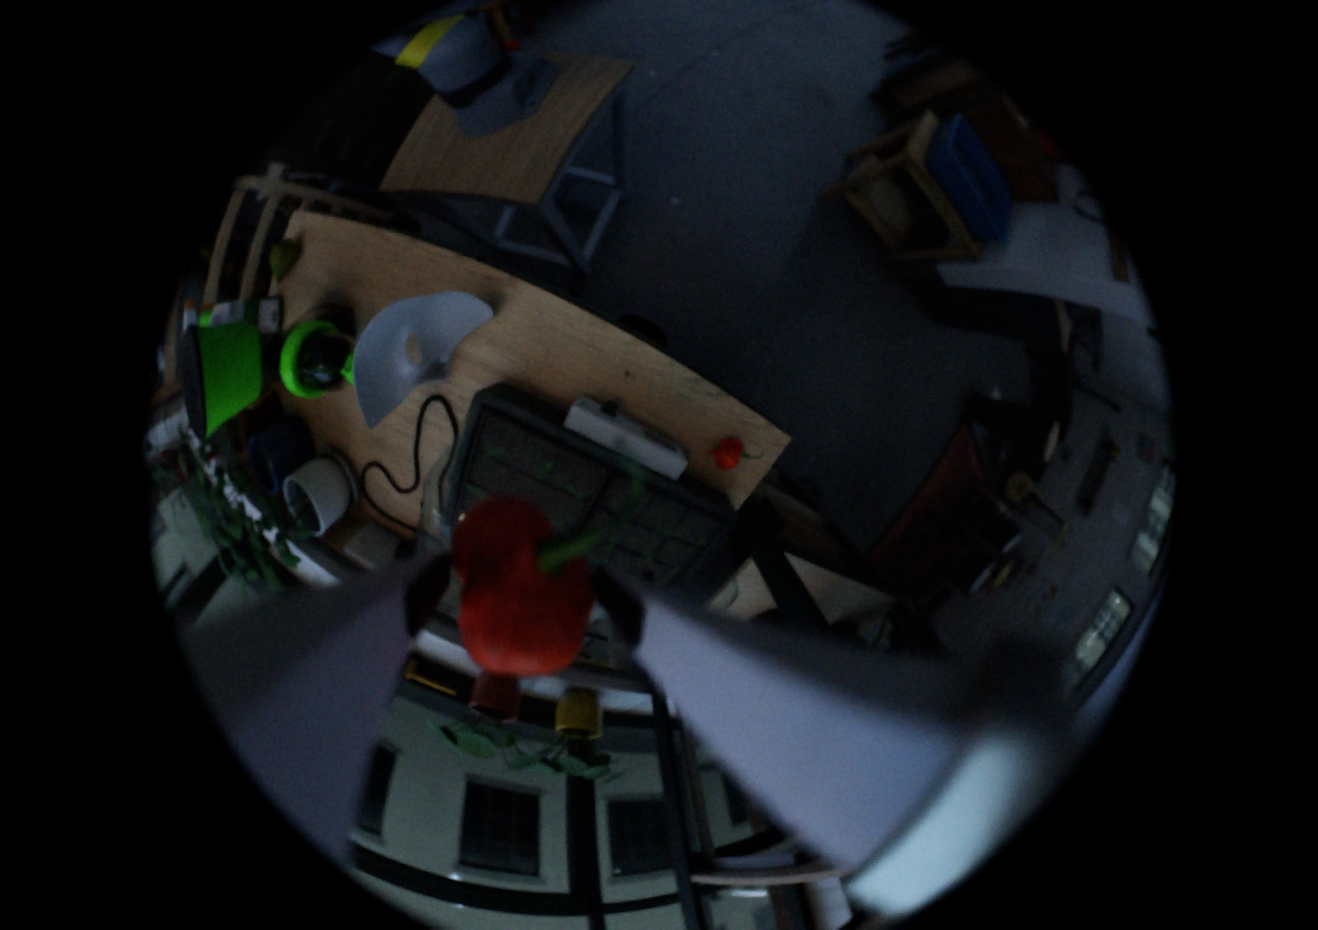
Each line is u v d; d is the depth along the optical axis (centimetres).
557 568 5.6
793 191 84.3
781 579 35.4
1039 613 106.7
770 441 40.7
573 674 42.6
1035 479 151.0
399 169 21.4
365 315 24.7
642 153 74.0
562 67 17.1
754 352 117.2
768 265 100.5
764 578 38.2
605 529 5.4
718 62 45.7
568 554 5.4
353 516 37.6
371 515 38.1
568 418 30.5
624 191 74.1
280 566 24.2
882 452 148.9
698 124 67.5
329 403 28.3
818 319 112.3
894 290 106.2
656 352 33.7
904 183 67.9
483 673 35.6
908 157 35.5
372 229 19.1
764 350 117.2
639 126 66.8
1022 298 45.7
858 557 79.1
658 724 39.2
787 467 144.7
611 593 6.7
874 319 113.2
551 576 5.5
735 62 45.0
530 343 31.3
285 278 15.6
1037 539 138.9
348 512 37.1
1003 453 164.2
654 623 5.1
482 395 27.4
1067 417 108.3
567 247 57.3
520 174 29.0
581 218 85.4
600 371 33.9
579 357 32.9
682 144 72.8
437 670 36.6
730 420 38.6
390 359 22.5
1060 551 106.6
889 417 138.8
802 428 135.8
